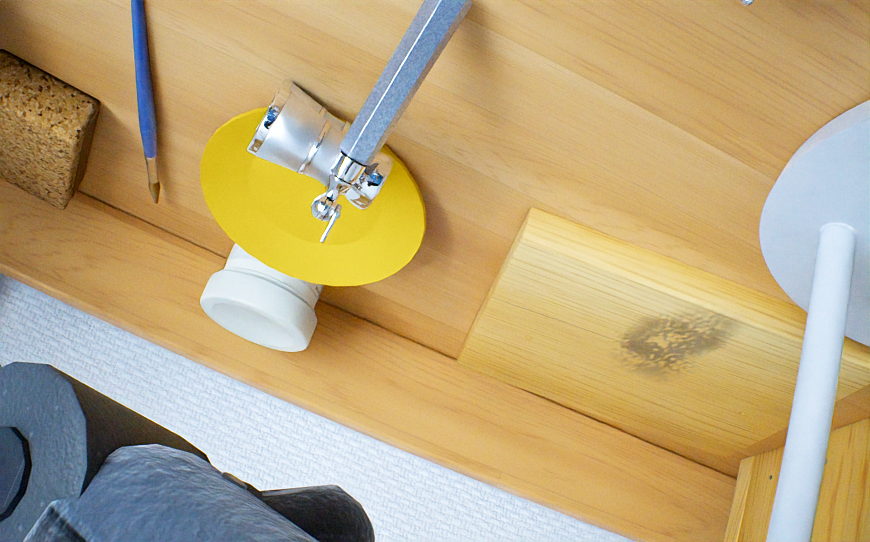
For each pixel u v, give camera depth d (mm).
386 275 458
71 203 565
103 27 388
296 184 435
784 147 313
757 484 578
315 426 605
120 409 67
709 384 473
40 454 60
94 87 440
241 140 416
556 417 623
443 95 356
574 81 322
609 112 331
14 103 428
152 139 454
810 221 320
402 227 435
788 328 401
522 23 304
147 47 387
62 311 575
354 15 329
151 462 60
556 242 402
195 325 565
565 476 610
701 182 349
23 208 553
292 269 472
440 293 527
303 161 315
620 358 480
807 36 263
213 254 585
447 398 603
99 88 440
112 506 56
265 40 360
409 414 591
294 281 502
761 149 319
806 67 275
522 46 314
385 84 296
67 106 440
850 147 277
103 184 548
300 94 373
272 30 353
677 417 530
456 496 619
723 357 439
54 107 437
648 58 298
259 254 469
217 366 563
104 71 423
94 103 447
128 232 571
